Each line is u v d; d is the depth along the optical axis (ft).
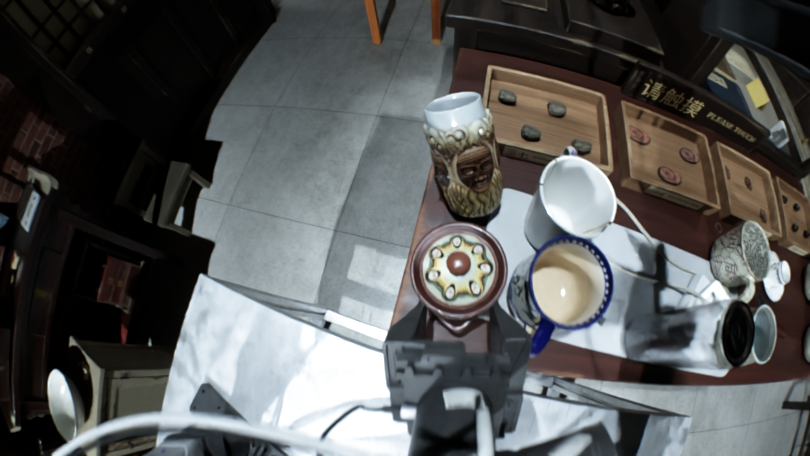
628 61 1.303
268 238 4.203
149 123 4.015
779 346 0.833
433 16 4.541
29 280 1.574
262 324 1.400
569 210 1.179
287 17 6.017
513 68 1.535
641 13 1.303
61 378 1.722
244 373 1.326
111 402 2.011
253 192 4.475
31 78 1.654
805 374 0.682
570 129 1.359
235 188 4.539
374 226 4.114
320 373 1.307
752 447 2.123
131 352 2.836
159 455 0.635
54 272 1.970
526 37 1.444
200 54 4.571
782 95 2.704
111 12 2.279
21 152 1.838
